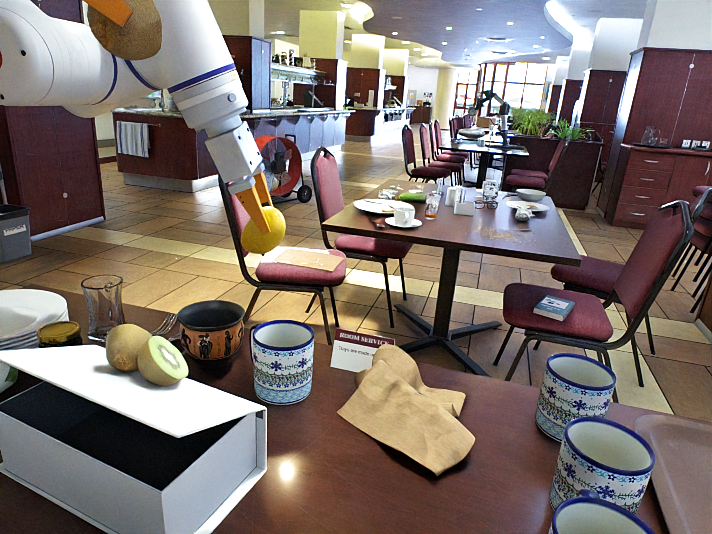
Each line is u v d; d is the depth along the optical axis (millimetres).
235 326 749
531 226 2056
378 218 2018
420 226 1936
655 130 5466
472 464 612
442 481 581
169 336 872
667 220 1785
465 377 804
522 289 2115
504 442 655
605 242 4819
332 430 657
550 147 6130
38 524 489
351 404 696
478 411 718
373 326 2743
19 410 552
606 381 674
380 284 3360
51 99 553
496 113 18766
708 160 5007
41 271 3196
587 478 499
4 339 719
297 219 4906
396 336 2646
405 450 602
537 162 6229
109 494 468
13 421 508
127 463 569
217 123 669
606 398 634
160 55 625
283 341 761
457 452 599
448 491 567
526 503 556
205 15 627
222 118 668
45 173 3787
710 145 5358
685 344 2770
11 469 543
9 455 535
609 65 8562
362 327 2722
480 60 16224
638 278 1834
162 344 544
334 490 558
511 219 2157
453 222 2035
